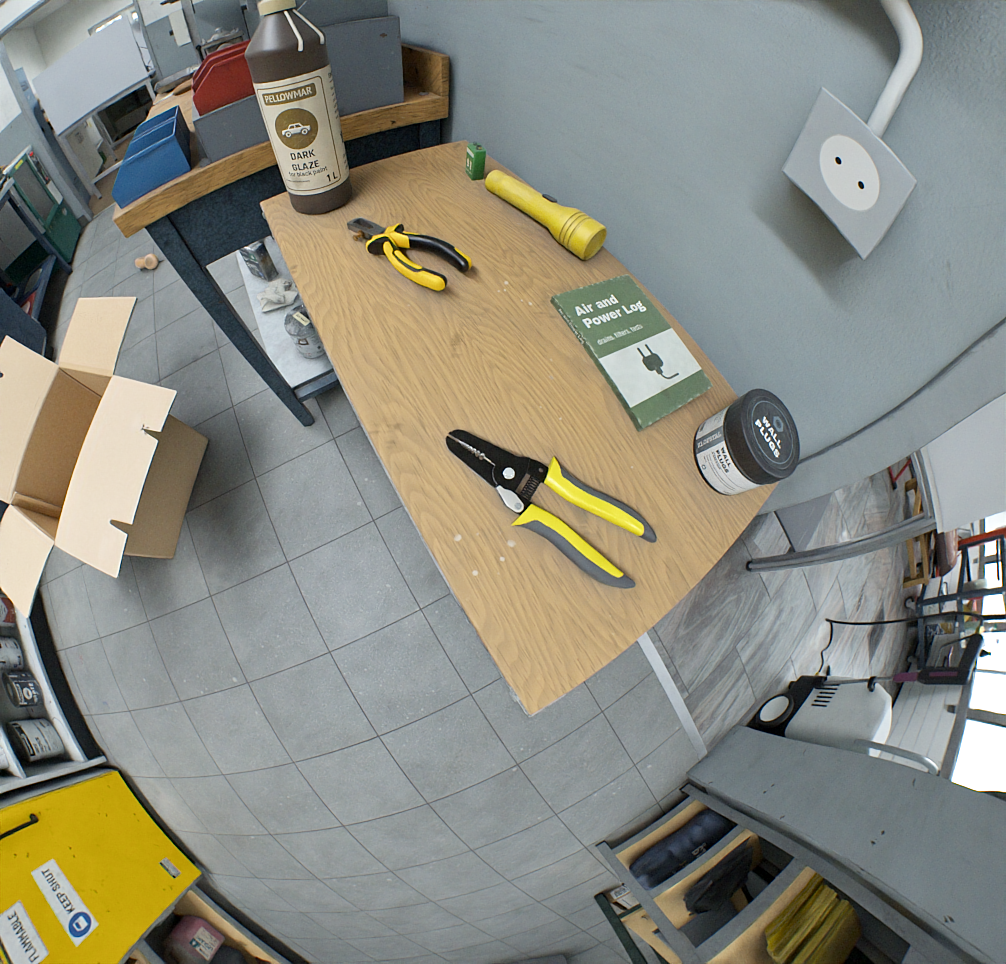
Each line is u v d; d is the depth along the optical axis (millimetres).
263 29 188
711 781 422
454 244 355
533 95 325
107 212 1963
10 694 364
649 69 188
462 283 330
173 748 653
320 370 1011
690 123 194
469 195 397
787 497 245
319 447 1120
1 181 738
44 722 432
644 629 197
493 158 462
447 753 713
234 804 574
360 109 407
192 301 1427
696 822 309
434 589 931
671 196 258
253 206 469
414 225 371
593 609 207
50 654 688
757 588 834
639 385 271
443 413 273
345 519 1022
